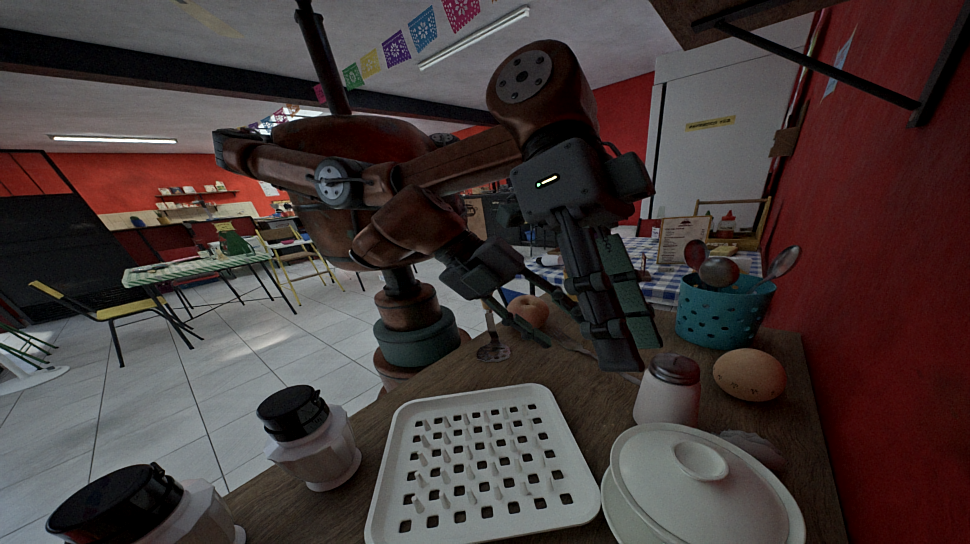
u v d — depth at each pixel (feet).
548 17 7.428
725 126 4.669
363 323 7.468
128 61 6.977
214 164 20.125
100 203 16.898
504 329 1.760
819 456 0.840
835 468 0.800
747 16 0.968
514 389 1.162
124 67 6.952
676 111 4.945
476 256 1.097
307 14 2.112
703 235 3.351
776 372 0.962
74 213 10.129
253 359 6.237
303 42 7.418
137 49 6.983
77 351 7.554
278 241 14.983
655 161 5.492
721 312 1.263
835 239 1.296
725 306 1.242
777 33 3.940
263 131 18.132
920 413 0.556
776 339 1.396
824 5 0.948
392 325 3.178
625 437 0.745
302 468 0.793
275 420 0.740
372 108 11.465
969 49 0.704
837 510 0.710
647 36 9.063
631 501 0.591
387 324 3.221
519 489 0.821
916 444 0.546
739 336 1.298
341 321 7.747
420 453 0.896
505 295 2.936
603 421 1.034
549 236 13.255
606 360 0.618
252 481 0.942
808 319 1.374
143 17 5.906
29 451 4.271
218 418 4.554
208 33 6.647
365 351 6.093
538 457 0.858
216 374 5.803
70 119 11.024
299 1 2.106
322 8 6.193
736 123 4.578
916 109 0.822
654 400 0.890
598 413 1.071
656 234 4.638
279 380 5.386
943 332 0.553
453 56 9.065
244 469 3.609
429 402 1.142
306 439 0.794
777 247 2.982
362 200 1.483
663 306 6.721
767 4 0.879
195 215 19.922
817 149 2.258
